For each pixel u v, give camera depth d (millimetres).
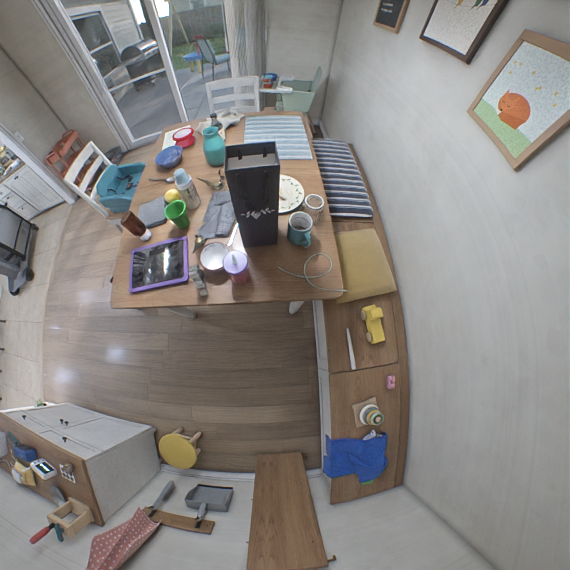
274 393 1329
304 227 766
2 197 1058
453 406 578
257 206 539
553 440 148
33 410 685
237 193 478
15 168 898
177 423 1246
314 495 864
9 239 1144
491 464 298
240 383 1342
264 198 494
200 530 520
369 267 958
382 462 729
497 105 219
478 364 489
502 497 207
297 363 1383
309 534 491
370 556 331
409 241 918
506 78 156
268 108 1577
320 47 1035
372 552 348
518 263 329
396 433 854
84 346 1349
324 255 755
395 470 790
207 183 792
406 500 606
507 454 258
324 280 731
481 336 490
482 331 487
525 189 252
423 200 753
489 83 203
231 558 381
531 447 195
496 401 371
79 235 1636
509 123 213
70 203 1746
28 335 1316
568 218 155
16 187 1081
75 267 1538
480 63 196
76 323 1397
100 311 1436
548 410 185
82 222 1680
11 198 1162
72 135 1145
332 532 522
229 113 930
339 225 1145
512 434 268
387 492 733
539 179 201
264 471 1005
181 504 714
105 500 462
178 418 1257
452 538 268
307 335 1432
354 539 447
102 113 1271
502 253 388
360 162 1301
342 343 980
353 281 951
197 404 1292
